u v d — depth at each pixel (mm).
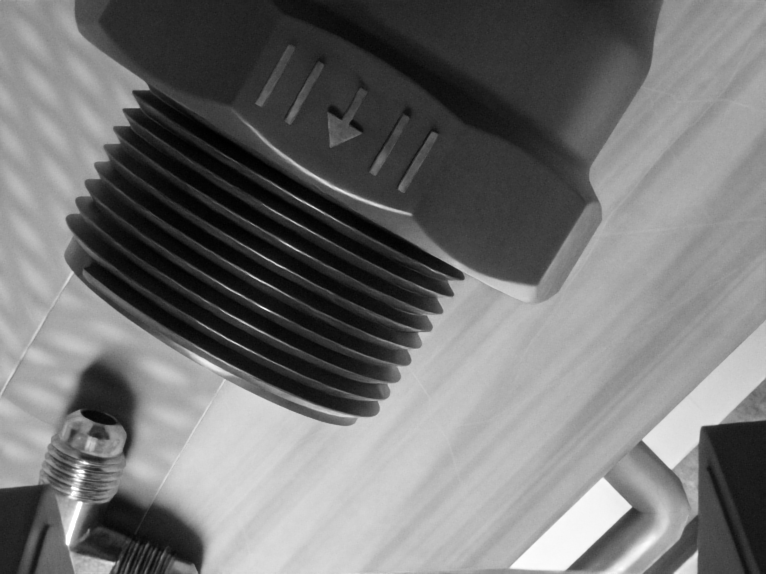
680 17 186
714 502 74
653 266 188
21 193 206
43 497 76
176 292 148
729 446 74
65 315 207
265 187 145
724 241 186
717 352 188
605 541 292
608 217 189
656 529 287
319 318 149
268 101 134
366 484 199
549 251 148
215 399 204
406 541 198
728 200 186
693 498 1058
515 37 139
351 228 146
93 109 203
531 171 142
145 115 156
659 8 156
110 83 202
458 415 196
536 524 195
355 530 200
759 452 73
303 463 201
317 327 149
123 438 198
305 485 202
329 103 135
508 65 140
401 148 135
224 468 204
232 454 204
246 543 204
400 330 158
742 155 185
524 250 146
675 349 188
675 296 188
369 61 134
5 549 72
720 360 190
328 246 147
